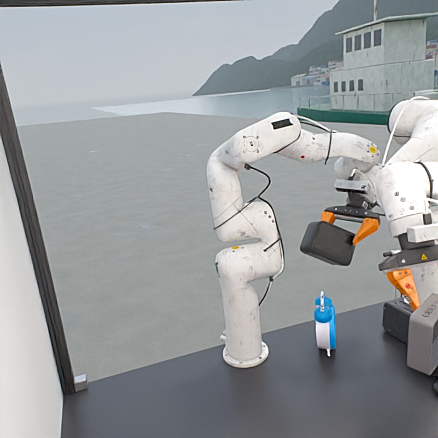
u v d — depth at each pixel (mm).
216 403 1031
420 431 899
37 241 1007
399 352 1153
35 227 998
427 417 932
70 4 931
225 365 1167
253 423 960
